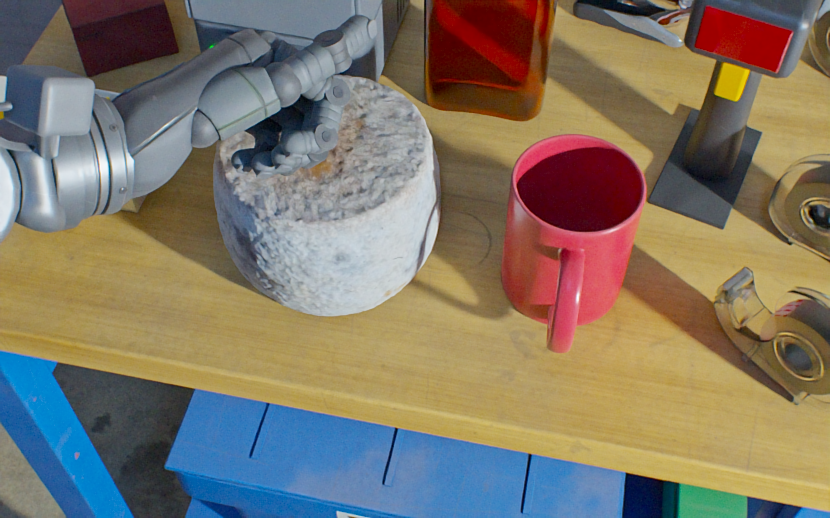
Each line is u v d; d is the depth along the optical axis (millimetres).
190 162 736
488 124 758
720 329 642
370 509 1044
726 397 611
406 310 653
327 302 618
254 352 634
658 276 668
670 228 694
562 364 627
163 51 803
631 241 600
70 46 818
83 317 652
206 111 482
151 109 471
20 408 791
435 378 622
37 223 443
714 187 712
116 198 470
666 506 1087
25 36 1239
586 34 821
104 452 1599
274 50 514
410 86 785
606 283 613
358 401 615
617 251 590
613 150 610
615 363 627
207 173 730
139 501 1548
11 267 678
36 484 1567
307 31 703
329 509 1065
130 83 790
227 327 646
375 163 604
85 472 915
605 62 800
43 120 362
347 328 645
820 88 779
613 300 643
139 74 796
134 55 795
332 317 650
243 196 587
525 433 601
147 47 794
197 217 704
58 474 890
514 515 1038
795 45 548
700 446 591
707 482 599
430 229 636
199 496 1118
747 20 549
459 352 633
